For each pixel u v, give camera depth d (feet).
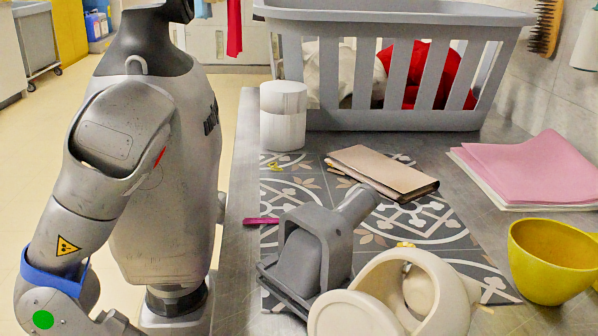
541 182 2.401
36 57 14.329
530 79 3.359
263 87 2.719
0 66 11.867
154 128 1.291
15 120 11.577
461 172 2.612
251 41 16.564
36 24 14.205
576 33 2.854
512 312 1.554
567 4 2.935
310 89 3.272
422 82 2.998
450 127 3.217
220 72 16.908
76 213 1.284
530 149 2.772
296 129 2.772
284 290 1.516
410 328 1.426
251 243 1.890
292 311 1.524
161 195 1.604
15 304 1.363
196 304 2.137
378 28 2.764
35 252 1.325
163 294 2.040
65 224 1.280
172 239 1.703
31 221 7.224
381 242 1.911
